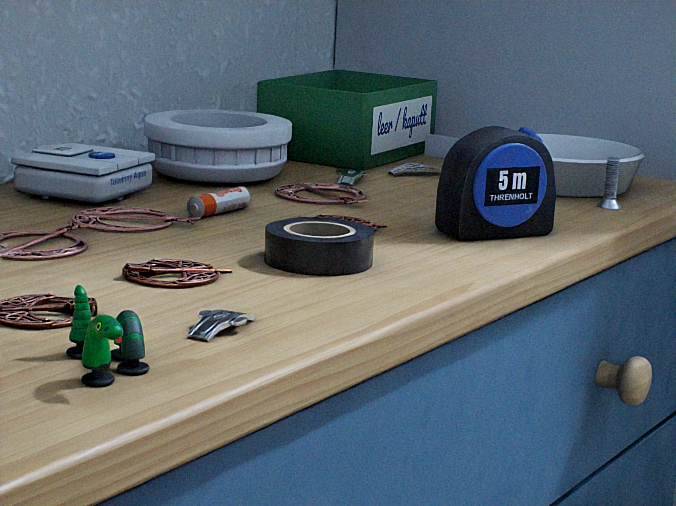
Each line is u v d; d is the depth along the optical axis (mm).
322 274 775
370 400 700
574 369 920
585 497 979
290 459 647
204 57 1167
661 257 1025
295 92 1104
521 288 809
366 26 1301
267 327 677
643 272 999
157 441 548
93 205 924
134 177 944
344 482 692
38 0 1000
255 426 604
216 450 597
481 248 858
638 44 1159
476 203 866
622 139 1181
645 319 1019
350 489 699
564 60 1198
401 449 737
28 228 852
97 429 537
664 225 995
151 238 842
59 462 505
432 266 808
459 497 806
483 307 771
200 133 980
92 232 850
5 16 976
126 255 799
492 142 864
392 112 1117
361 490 708
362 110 1078
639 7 1153
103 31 1061
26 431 531
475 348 790
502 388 830
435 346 732
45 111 1024
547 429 899
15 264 768
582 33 1185
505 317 817
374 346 678
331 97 1089
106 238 837
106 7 1059
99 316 576
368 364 676
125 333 601
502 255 843
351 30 1311
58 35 1022
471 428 804
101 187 909
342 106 1086
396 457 733
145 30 1100
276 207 945
